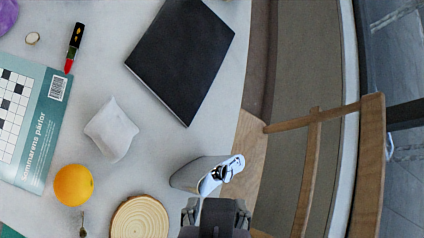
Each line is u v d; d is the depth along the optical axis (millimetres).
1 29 499
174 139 407
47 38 504
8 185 434
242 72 413
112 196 399
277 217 611
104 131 373
